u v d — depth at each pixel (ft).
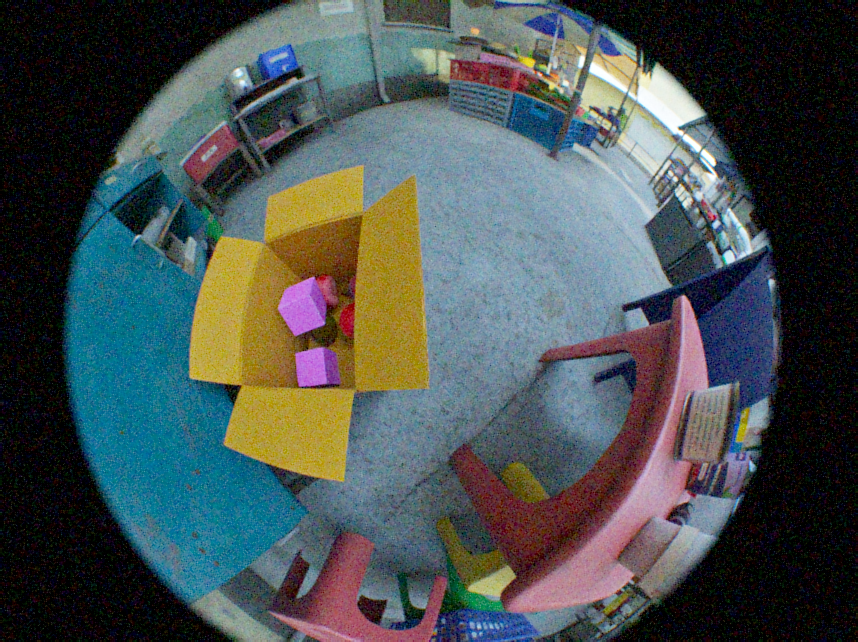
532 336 1.625
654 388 0.316
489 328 1.650
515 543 0.333
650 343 0.438
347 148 2.505
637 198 2.529
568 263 1.791
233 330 0.791
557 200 2.051
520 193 2.048
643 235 2.042
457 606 0.378
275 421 0.651
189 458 0.270
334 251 1.267
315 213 0.957
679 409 0.170
